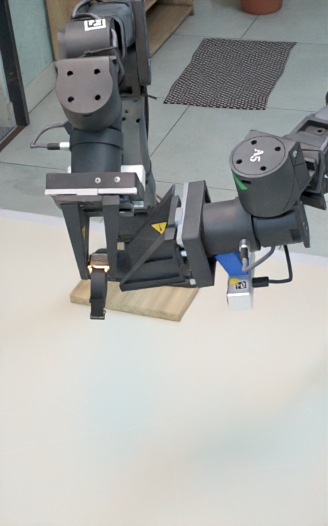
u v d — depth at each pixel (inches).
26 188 141.37
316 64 165.31
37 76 161.72
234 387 57.38
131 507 50.92
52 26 161.98
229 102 156.66
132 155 59.25
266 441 53.76
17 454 54.64
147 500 51.20
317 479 51.31
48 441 55.23
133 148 58.95
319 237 125.26
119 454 53.96
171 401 56.91
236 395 56.83
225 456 53.16
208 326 62.01
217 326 61.93
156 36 175.90
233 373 58.34
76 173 44.63
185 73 166.52
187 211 43.50
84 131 45.08
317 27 177.38
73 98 42.73
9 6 151.38
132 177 44.32
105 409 56.87
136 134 58.35
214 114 154.29
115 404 57.13
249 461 52.72
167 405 56.68
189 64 169.22
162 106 158.06
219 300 64.01
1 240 71.90
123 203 44.96
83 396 57.90
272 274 65.73
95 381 58.85
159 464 53.12
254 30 178.81
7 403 58.00
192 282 43.67
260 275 65.76
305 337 60.35
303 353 59.20
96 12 51.50
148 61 55.90
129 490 51.85
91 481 52.58
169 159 144.35
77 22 46.26
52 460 54.05
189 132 150.35
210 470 52.46
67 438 55.28
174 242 43.10
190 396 57.10
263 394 56.70
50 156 148.23
